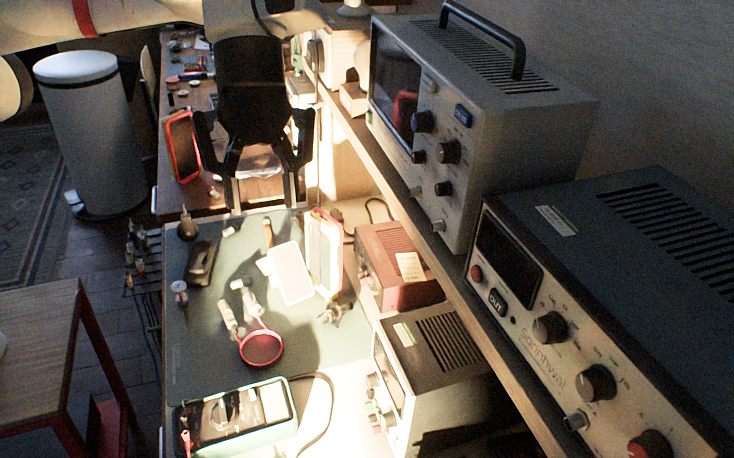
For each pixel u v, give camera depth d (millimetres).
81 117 2047
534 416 365
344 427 737
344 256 1054
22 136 2974
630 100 539
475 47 528
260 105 501
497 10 750
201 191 1231
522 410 380
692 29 459
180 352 831
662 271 338
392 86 590
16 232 2233
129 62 2157
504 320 402
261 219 1144
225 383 787
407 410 605
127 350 1741
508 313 394
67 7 571
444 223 486
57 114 2041
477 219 415
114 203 2320
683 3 463
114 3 603
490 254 405
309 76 945
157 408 1565
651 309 308
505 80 450
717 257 363
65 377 953
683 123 482
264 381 749
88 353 1722
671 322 299
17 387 919
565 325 326
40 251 2136
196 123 471
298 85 935
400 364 625
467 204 439
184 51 2089
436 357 644
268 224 1124
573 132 432
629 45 529
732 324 300
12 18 534
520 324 380
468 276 449
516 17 709
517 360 399
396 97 582
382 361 672
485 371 622
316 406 764
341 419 748
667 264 344
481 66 479
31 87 709
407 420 615
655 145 517
